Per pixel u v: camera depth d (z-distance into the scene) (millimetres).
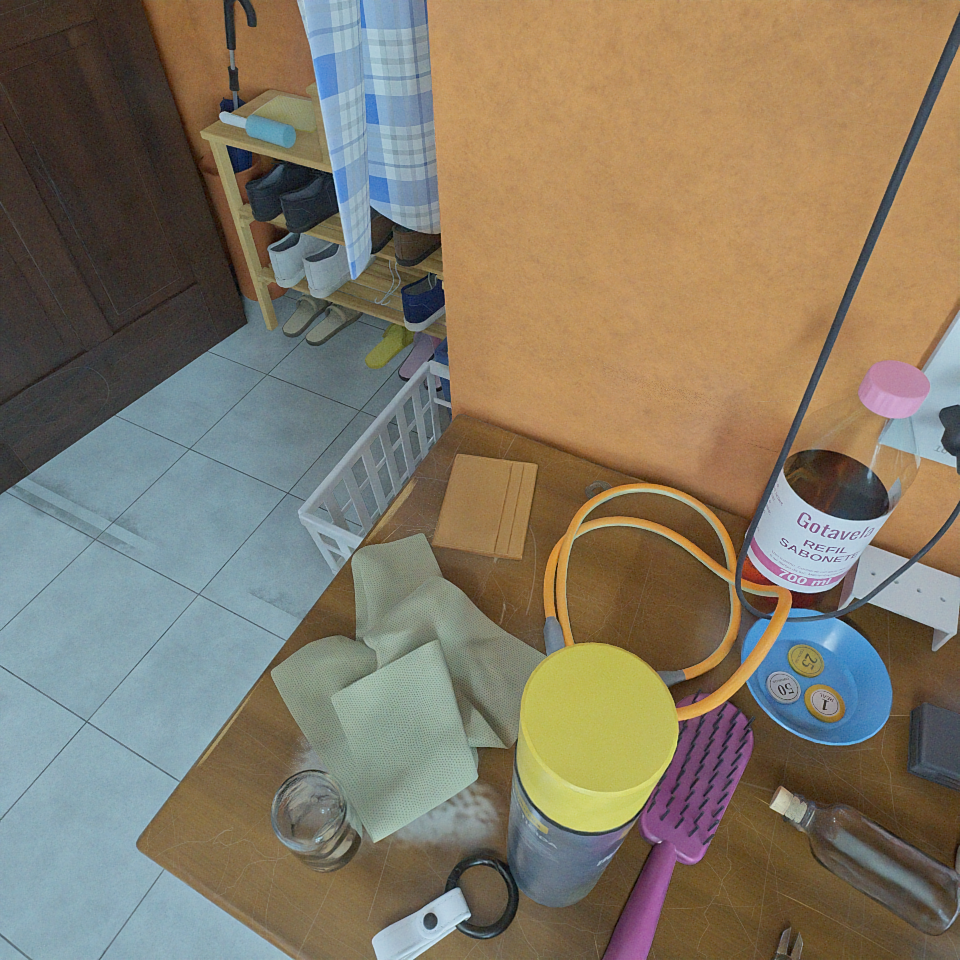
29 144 1452
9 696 1419
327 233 1757
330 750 476
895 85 357
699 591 551
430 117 703
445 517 591
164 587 1575
